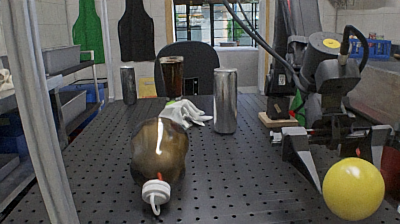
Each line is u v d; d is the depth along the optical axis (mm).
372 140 306
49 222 365
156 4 2590
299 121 2641
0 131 1246
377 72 1184
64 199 231
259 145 598
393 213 347
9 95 906
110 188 453
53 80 1239
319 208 382
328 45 344
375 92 1235
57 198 226
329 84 305
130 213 388
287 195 415
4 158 1148
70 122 1745
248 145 600
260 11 937
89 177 489
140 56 2733
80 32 2638
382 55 1677
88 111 1919
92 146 624
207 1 9269
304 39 429
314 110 360
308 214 367
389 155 1632
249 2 9276
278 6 574
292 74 407
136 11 2584
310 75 375
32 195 430
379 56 1680
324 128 340
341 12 2502
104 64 2794
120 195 433
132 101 954
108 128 737
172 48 1526
